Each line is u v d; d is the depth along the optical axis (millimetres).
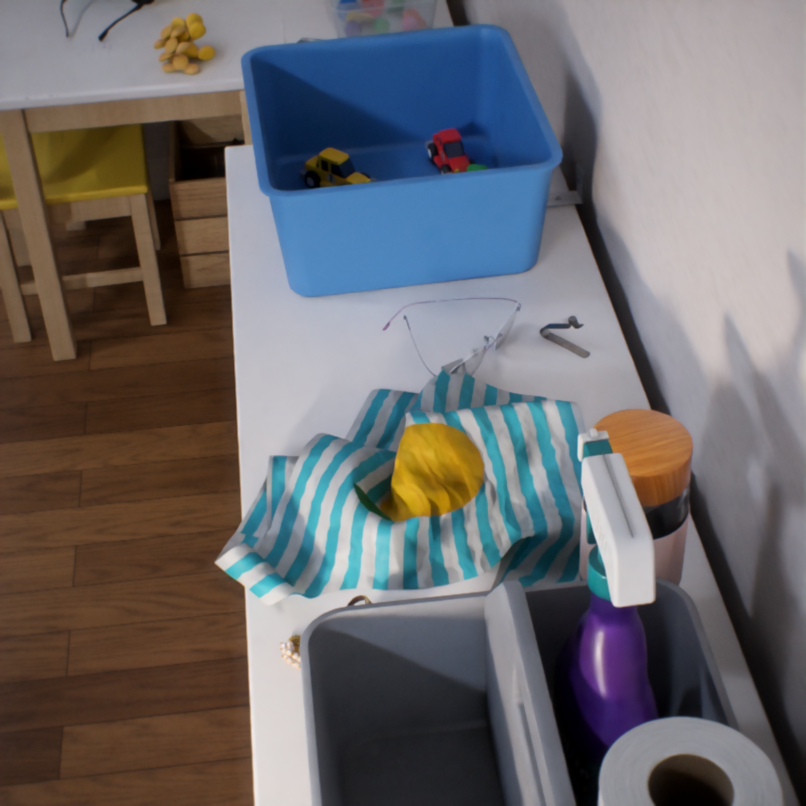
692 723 784
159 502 2299
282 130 1663
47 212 2425
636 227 1417
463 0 2486
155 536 2243
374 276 1474
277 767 1059
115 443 2407
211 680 2029
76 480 2344
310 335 1439
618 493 861
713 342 1194
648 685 925
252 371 1401
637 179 1394
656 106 1298
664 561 1066
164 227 2883
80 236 2870
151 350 2590
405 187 1397
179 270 2771
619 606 848
